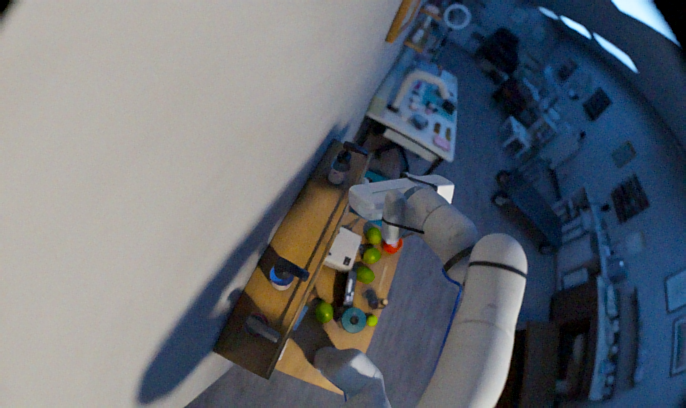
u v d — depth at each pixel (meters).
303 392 1.337
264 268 0.477
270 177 0.295
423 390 1.486
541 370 1.268
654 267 0.891
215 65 0.097
